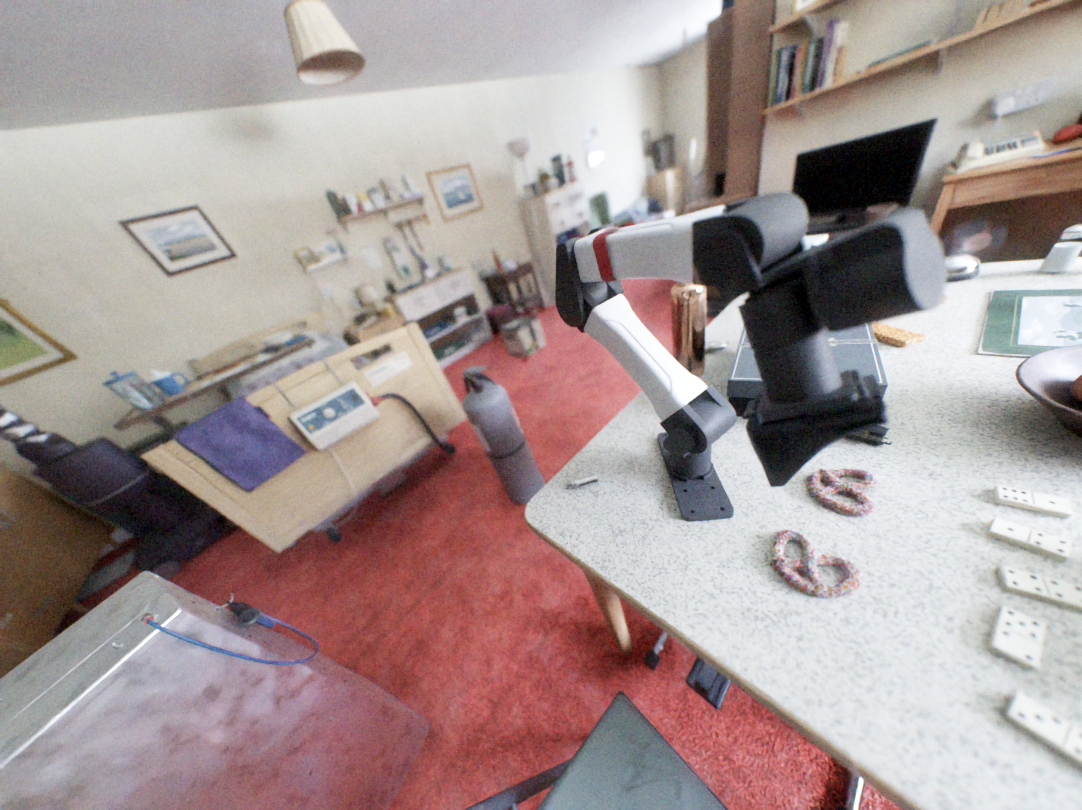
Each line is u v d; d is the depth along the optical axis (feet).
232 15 5.187
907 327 2.164
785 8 5.410
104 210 6.725
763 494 1.506
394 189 9.865
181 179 7.292
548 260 13.848
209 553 6.636
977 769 0.775
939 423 1.532
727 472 1.662
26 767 1.269
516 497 5.087
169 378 4.851
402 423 5.123
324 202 9.078
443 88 10.327
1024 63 4.370
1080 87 4.220
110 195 6.727
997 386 1.600
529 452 4.840
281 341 5.636
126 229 6.933
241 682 1.850
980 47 4.507
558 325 11.695
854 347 1.739
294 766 2.108
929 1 4.562
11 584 5.303
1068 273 2.122
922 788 0.776
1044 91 4.338
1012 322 1.897
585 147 14.801
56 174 6.262
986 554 1.093
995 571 1.051
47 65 4.893
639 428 2.143
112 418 7.518
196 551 6.511
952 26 4.554
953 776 0.777
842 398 0.863
